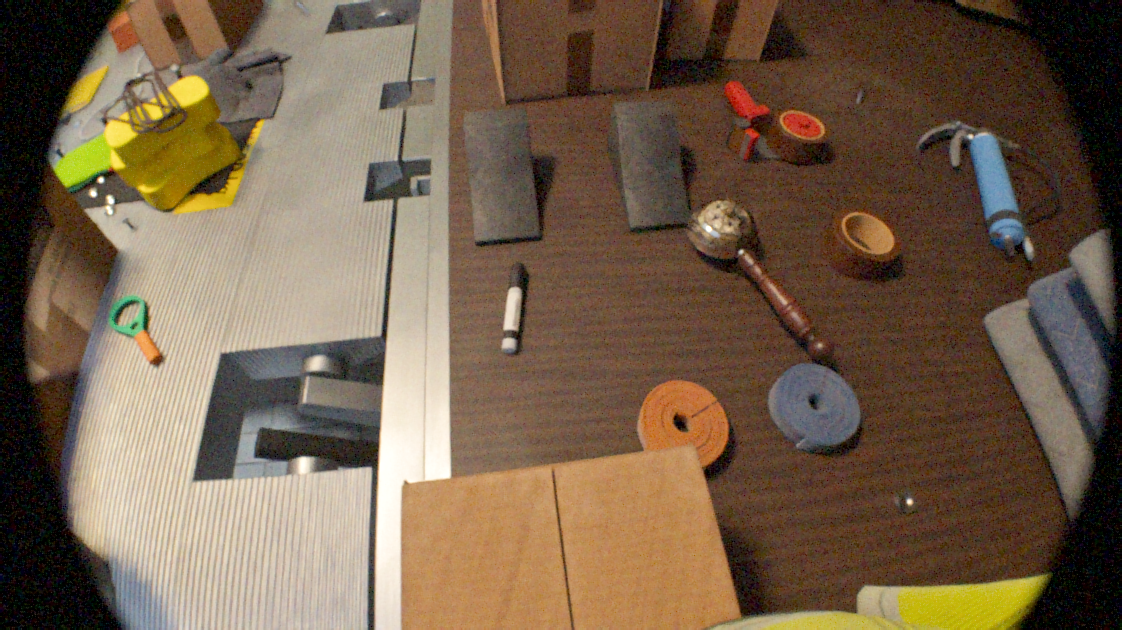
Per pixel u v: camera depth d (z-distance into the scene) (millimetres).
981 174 810
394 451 541
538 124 879
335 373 640
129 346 602
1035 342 575
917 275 707
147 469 512
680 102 932
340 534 489
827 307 669
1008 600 124
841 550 491
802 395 556
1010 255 722
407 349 614
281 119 882
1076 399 521
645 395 588
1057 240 772
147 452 523
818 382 566
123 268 676
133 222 731
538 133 864
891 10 1274
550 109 905
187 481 509
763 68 1021
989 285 703
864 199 797
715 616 290
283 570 466
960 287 698
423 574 299
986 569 473
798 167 835
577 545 314
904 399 592
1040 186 857
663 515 326
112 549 456
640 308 659
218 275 672
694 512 326
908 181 831
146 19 894
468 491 330
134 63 1044
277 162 814
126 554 455
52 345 525
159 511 487
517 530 317
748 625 182
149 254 693
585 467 343
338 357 652
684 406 544
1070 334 504
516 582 300
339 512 502
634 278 687
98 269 644
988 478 532
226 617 435
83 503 479
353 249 704
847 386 563
